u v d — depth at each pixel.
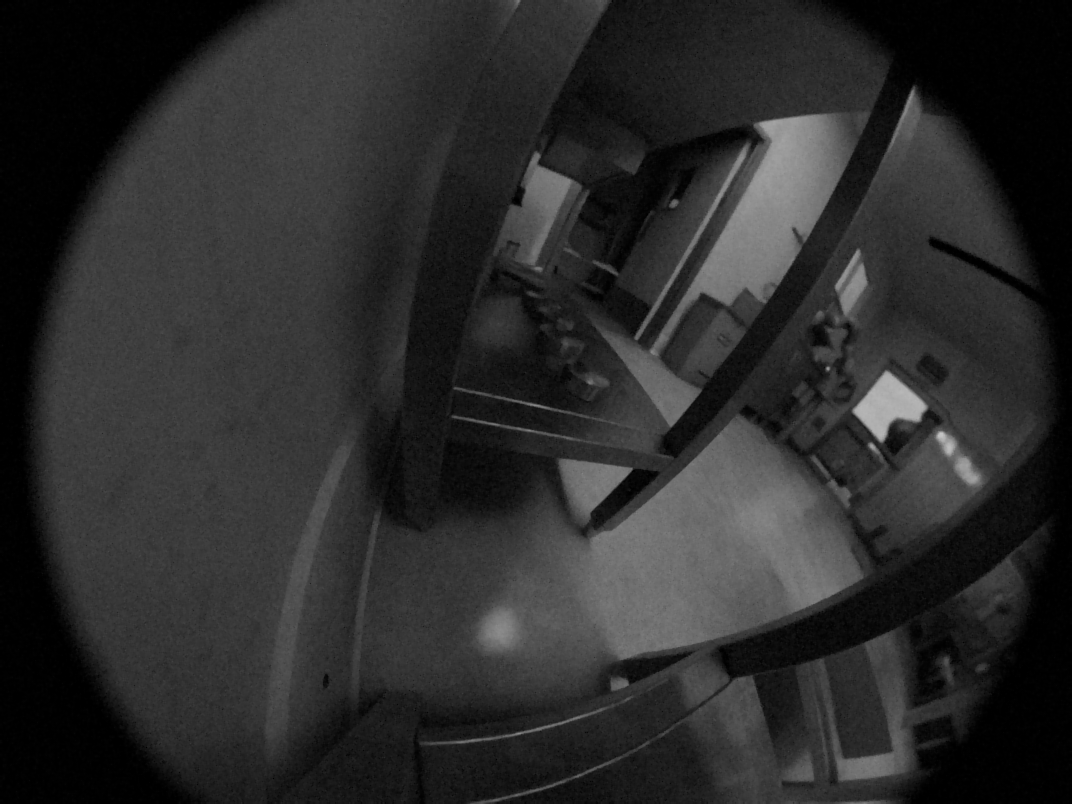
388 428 0.381
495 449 0.546
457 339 0.155
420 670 0.215
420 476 0.248
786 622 0.124
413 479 0.250
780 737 0.187
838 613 0.086
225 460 0.068
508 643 0.284
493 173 0.089
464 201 0.097
